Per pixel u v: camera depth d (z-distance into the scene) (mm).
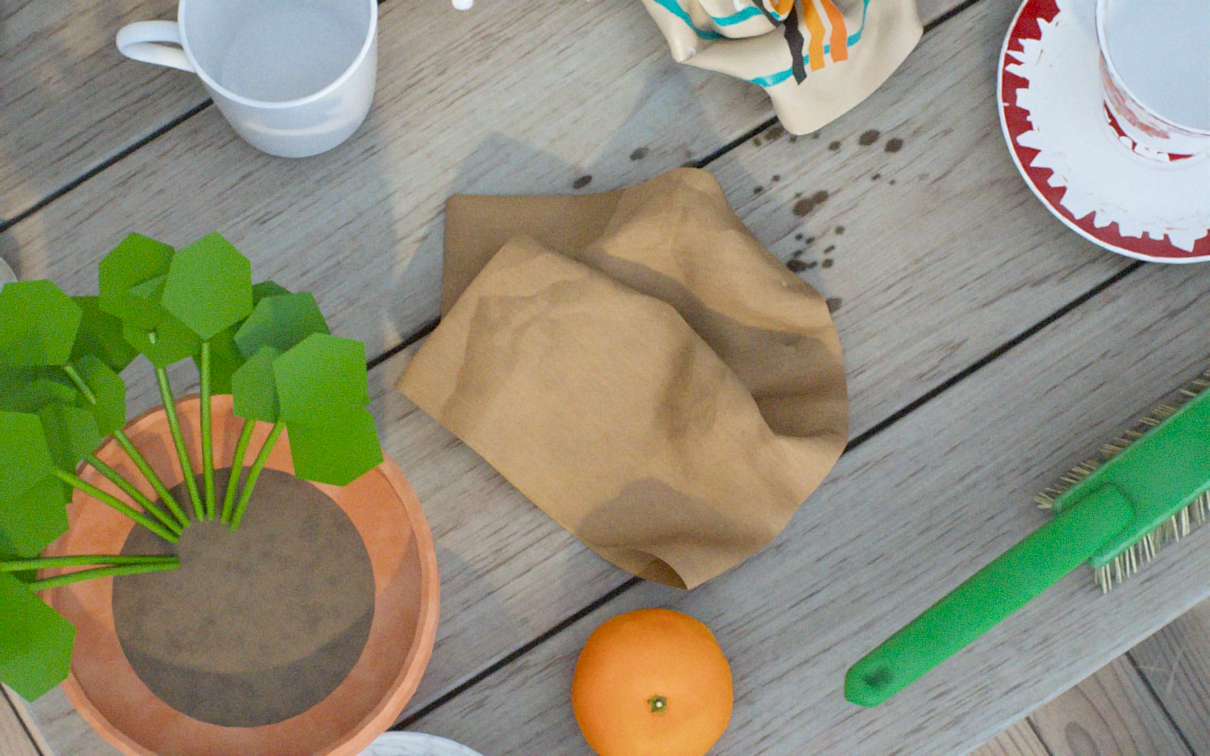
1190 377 1403
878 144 1425
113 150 1423
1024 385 1402
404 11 1437
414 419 1397
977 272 1413
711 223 1370
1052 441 1397
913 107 1429
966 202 1420
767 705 1371
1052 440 1397
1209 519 1389
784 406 1378
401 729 1395
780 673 1374
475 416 1361
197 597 1263
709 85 1430
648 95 1429
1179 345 1406
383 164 1422
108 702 1251
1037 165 1406
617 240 1382
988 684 1373
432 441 1395
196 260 1207
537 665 1374
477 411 1361
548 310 1362
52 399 1206
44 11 1436
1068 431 1398
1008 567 1313
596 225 1397
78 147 1423
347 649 1259
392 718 1241
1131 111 1333
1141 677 2261
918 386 1401
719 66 1396
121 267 1221
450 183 1420
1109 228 1401
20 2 1437
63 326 1212
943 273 1413
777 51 1390
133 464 1271
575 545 1385
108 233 1414
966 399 1400
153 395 1399
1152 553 1386
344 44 1427
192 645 1259
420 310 1407
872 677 1305
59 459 1194
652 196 1382
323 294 1409
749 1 1385
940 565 1384
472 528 1387
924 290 1411
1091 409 1400
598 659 1331
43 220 1415
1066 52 1426
